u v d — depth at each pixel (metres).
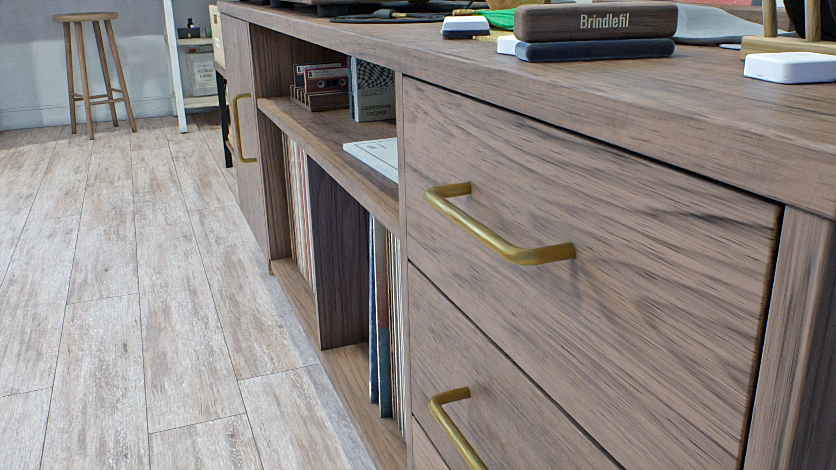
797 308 0.273
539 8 0.469
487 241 0.434
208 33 3.849
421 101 0.609
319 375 1.490
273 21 1.151
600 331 0.403
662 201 0.338
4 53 3.917
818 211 0.254
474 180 0.532
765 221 0.282
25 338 1.667
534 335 0.477
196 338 1.652
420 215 0.650
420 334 0.697
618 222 0.373
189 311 1.786
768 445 0.296
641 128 0.339
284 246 1.592
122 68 4.157
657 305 0.353
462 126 0.538
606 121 0.364
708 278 0.317
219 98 3.009
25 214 2.555
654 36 0.491
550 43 0.478
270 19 1.173
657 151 0.331
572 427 0.447
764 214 0.282
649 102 0.333
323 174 1.114
